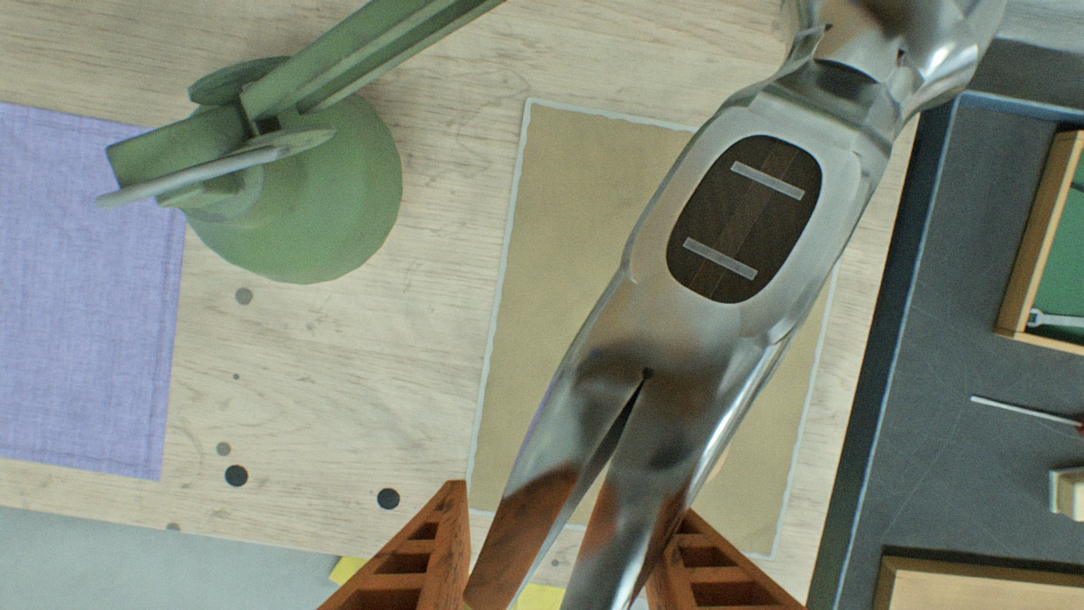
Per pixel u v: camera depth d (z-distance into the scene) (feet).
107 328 1.779
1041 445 2.166
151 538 4.952
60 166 1.726
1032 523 2.201
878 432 2.037
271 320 1.791
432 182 1.752
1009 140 2.037
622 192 1.762
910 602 2.215
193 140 0.950
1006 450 2.166
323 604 0.349
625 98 1.733
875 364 2.098
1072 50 2.399
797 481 1.878
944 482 2.176
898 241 2.089
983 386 2.137
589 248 1.779
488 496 1.864
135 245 1.753
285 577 5.012
